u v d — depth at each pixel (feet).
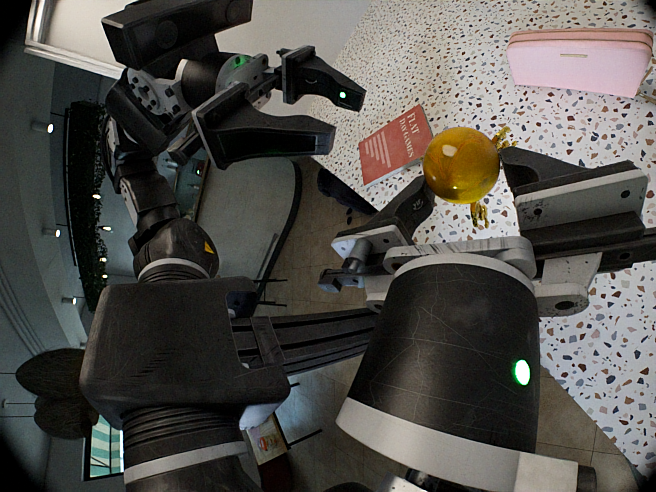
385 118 1.726
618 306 0.531
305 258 6.917
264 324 0.773
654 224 0.447
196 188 10.631
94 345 0.314
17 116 1.714
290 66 0.474
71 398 2.949
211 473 0.282
